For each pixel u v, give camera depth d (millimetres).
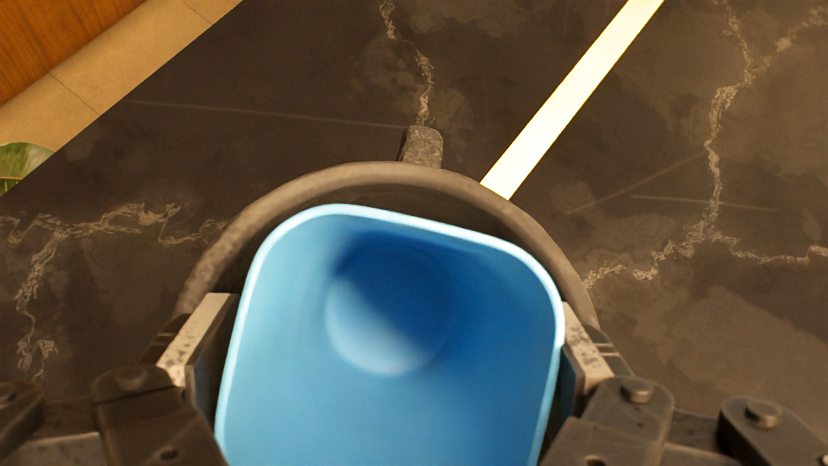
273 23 580
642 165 578
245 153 528
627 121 594
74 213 489
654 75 619
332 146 542
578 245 538
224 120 537
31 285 465
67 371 447
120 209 496
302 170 529
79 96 1378
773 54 650
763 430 99
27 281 466
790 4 681
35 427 100
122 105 529
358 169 287
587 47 620
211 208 506
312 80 563
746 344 525
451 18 611
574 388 118
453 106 573
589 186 562
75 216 489
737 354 521
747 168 592
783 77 641
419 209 312
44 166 500
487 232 304
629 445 86
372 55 582
